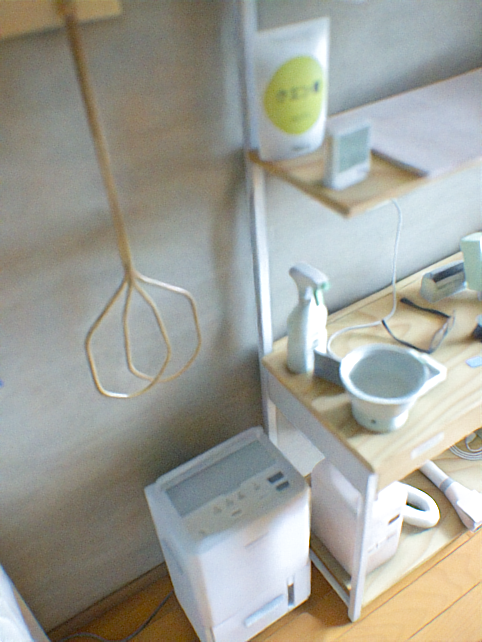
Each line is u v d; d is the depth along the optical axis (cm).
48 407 116.2
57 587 147.3
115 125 94.0
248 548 126.3
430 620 156.0
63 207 96.4
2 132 85.5
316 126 100.0
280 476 129.5
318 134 101.5
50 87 85.8
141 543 157.1
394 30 114.4
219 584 127.6
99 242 103.4
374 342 137.5
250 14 92.0
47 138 89.4
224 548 120.7
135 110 94.6
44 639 143.6
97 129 87.3
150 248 109.9
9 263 96.4
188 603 143.6
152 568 166.2
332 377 127.4
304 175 95.4
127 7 85.9
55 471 126.3
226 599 133.1
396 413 111.6
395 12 112.3
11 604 116.0
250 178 109.7
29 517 129.2
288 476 129.4
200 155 105.3
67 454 125.6
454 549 170.7
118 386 123.4
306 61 92.8
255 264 122.2
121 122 94.3
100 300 109.8
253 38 88.5
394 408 110.3
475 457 186.4
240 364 141.1
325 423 120.7
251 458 133.2
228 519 122.4
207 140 104.5
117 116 93.5
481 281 141.6
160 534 137.1
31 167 90.3
